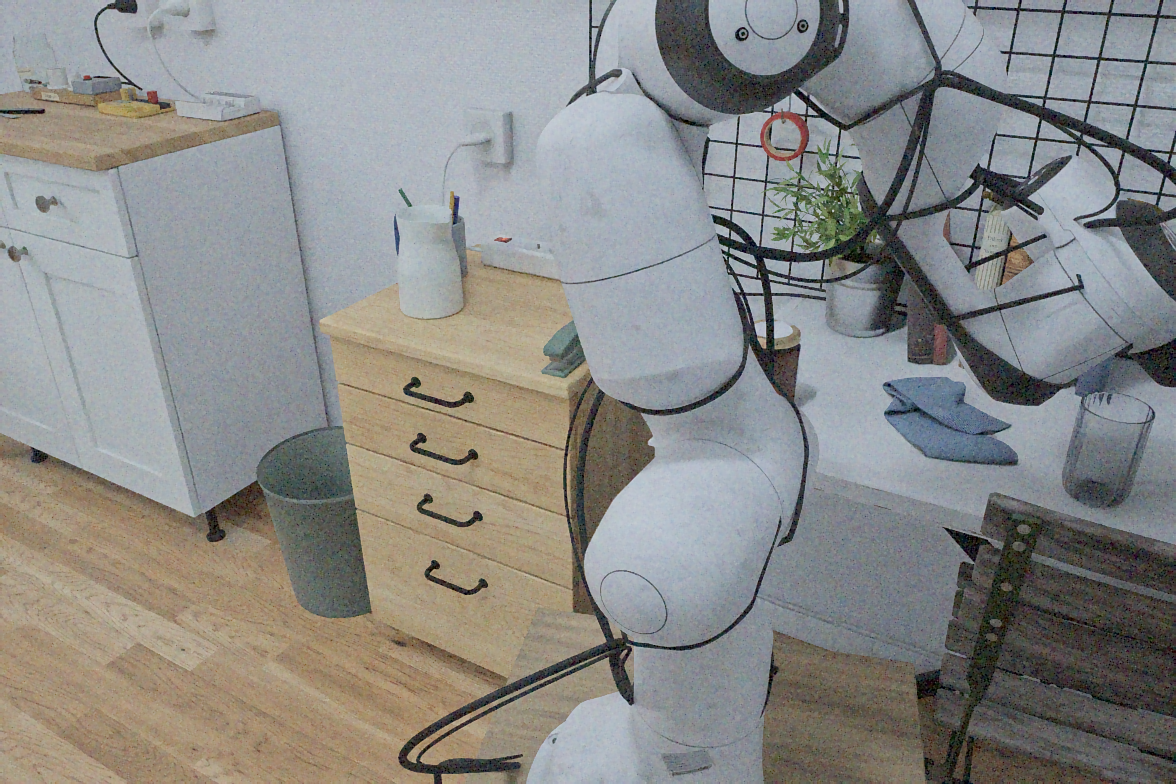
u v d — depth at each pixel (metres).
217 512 2.092
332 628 1.752
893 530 1.528
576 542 1.347
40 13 2.103
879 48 0.592
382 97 1.698
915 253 0.704
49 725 1.546
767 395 0.654
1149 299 0.686
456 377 1.314
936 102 0.608
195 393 1.812
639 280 0.581
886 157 0.650
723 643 0.652
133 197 1.600
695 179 0.598
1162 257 0.680
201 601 1.823
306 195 1.905
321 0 1.677
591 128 0.566
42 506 2.119
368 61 1.680
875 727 0.922
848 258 1.298
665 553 0.577
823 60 0.545
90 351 1.837
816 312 1.362
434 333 1.350
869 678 0.981
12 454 2.323
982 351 0.745
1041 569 0.724
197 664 1.671
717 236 0.678
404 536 1.530
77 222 1.673
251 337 1.903
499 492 1.368
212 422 1.865
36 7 2.101
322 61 1.735
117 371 1.816
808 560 1.641
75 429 1.990
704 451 0.650
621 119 0.567
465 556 1.470
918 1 0.587
